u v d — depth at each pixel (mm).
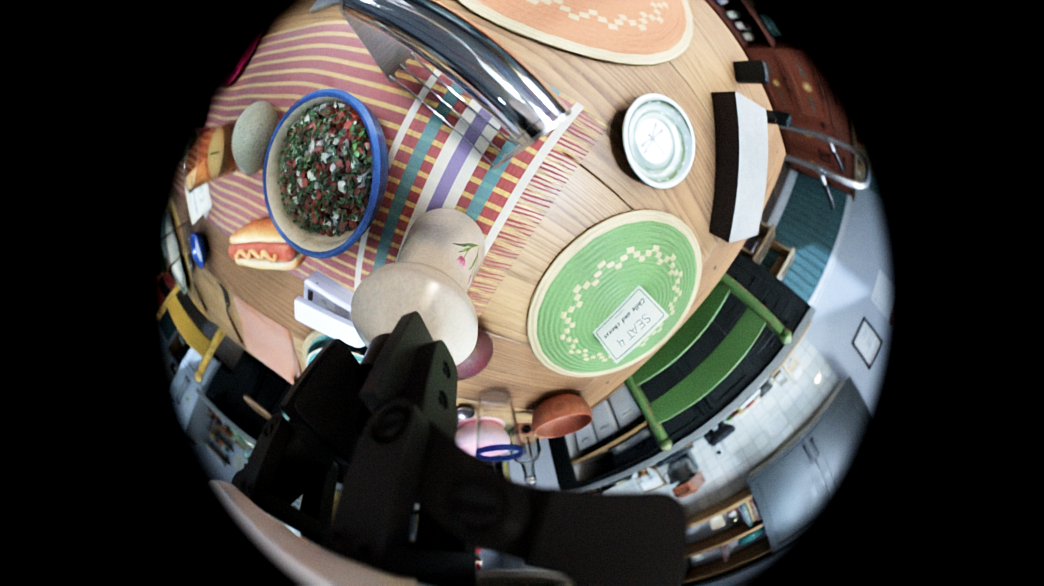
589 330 288
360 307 77
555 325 272
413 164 150
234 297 146
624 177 184
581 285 243
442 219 148
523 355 304
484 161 160
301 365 259
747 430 845
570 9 75
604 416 1663
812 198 608
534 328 269
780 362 579
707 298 429
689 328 457
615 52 105
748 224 190
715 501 708
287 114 51
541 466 1465
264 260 116
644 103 128
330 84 79
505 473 1357
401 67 79
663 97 118
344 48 60
